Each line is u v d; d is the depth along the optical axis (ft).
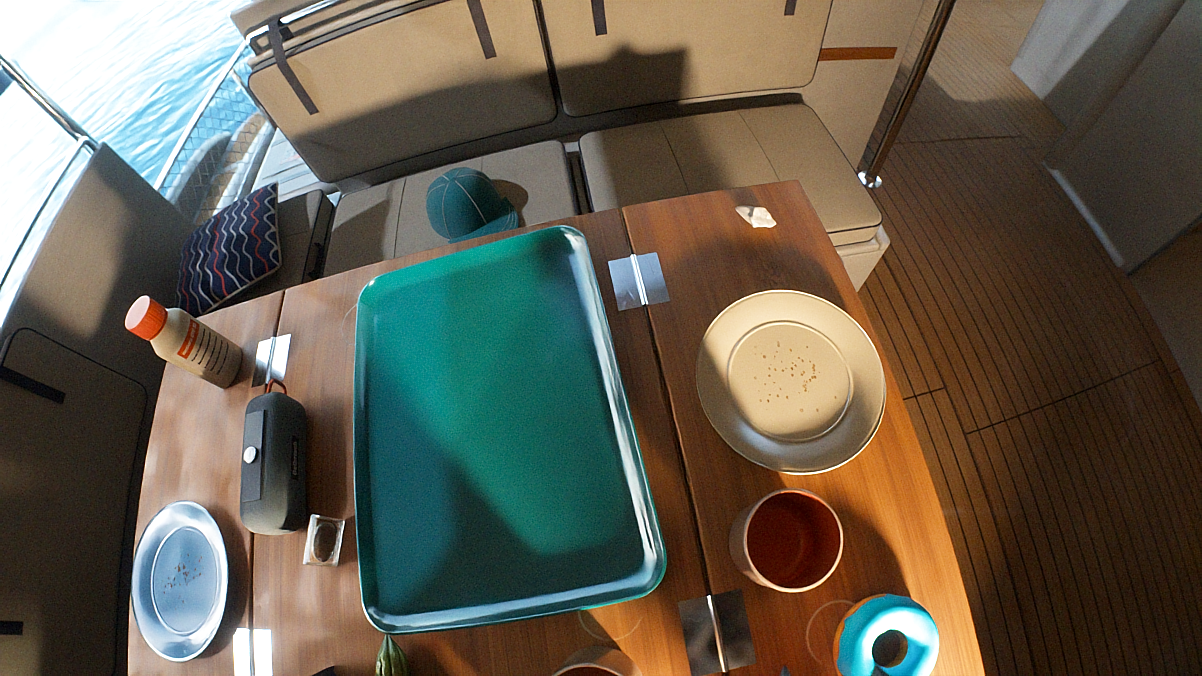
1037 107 5.329
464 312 1.730
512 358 1.620
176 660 1.171
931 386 3.743
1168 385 3.252
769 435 1.386
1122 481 2.988
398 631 1.202
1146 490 2.886
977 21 6.577
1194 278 3.705
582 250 1.755
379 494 1.450
